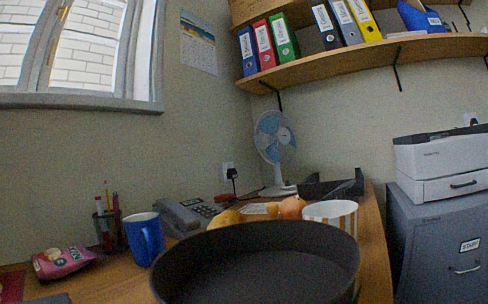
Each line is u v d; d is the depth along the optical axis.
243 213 0.651
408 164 0.496
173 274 0.234
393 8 0.659
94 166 0.437
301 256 0.290
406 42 0.506
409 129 0.728
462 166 0.324
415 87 0.683
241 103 1.130
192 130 0.785
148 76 0.622
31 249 0.227
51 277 0.171
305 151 1.047
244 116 1.139
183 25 0.773
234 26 0.930
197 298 0.205
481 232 0.211
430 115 0.652
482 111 0.439
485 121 0.432
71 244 0.334
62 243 0.312
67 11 0.398
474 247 0.218
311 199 0.684
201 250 0.297
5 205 0.188
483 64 0.376
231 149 0.994
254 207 0.716
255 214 0.623
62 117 0.358
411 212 0.392
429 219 0.326
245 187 1.056
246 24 0.919
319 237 0.273
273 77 0.898
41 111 0.301
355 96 0.874
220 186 0.888
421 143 0.414
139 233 0.299
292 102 1.069
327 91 0.955
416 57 0.610
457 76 0.517
